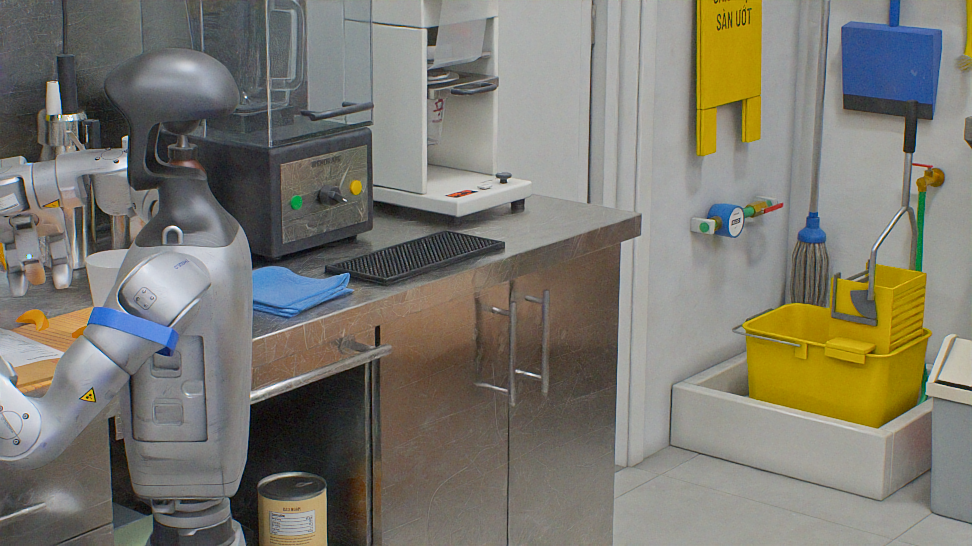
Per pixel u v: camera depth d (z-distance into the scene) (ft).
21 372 7.285
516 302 9.244
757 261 15.608
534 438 9.836
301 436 9.089
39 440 5.970
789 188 15.837
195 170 6.552
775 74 15.300
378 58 9.857
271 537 8.695
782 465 14.297
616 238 9.896
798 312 15.177
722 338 15.355
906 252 15.306
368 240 9.431
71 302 8.308
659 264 14.357
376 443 8.826
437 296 8.742
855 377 14.016
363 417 8.794
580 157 13.970
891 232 15.353
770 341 14.406
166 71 6.267
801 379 14.325
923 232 15.174
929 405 14.355
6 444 5.946
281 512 8.638
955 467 13.393
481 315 9.269
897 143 15.153
